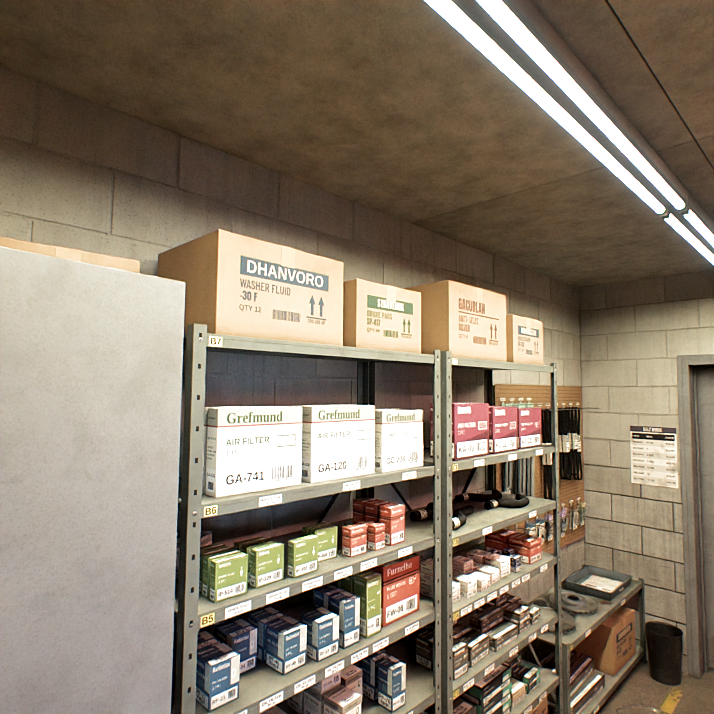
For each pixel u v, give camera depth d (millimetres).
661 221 2464
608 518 3798
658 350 3627
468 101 1462
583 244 2860
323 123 1590
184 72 1339
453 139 1684
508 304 3216
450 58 1273
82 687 760
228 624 1489
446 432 1948
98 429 794
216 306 1298
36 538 720
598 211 2338
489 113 1524
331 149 1762
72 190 1431
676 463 3503
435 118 1555
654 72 1320
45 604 726
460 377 2789
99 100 1473
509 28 1044
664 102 1456
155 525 861
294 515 1936
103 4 1103
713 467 3484
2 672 682
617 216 2401
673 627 3405
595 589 3273
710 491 3488
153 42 1224
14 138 1337
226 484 1317
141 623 835
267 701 1324
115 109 1520
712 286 3417
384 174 1961
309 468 1514
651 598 3564
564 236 2717
